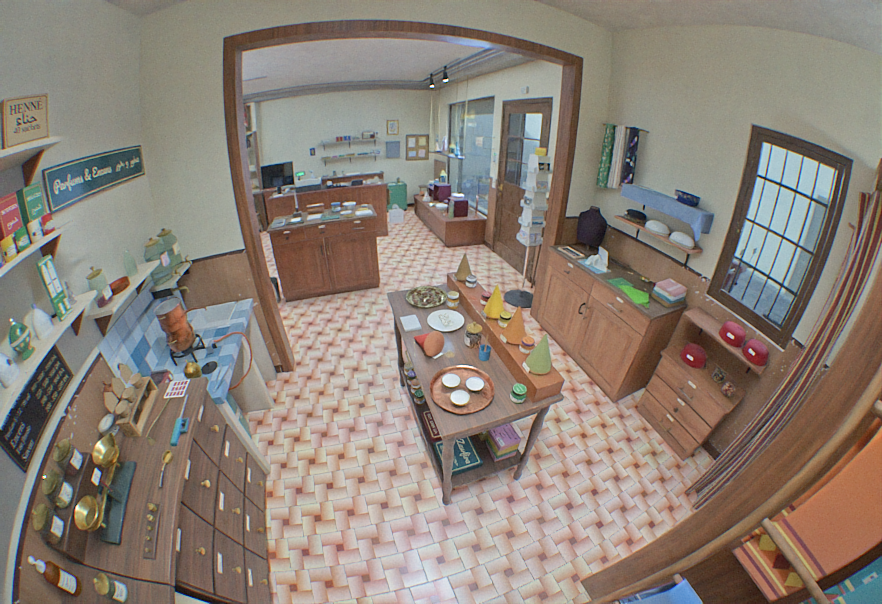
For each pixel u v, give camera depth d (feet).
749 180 3.935
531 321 10.240
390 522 4.622
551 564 3.933
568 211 8.263
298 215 10.159
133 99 2.823
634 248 7.316
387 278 12.537
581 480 5.364
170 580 1.211
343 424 6.438
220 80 3.729
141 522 1.530
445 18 4.584
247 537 3.141
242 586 2.332
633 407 6.967
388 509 4.841
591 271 7.177
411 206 22.893
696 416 4.972
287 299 10.672
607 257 7.572
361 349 8.707
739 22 2.413
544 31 5.247
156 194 4.215
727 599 1.203
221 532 2.585
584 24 5.309
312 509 4.621
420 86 17.605
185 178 4.395
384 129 19.096
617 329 6.594
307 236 9.662
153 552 1.324
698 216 4.687
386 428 6.455
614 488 5.115
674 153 5.422
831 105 1.605
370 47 8.953
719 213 4.763
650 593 1.810
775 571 0.750
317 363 8.076
